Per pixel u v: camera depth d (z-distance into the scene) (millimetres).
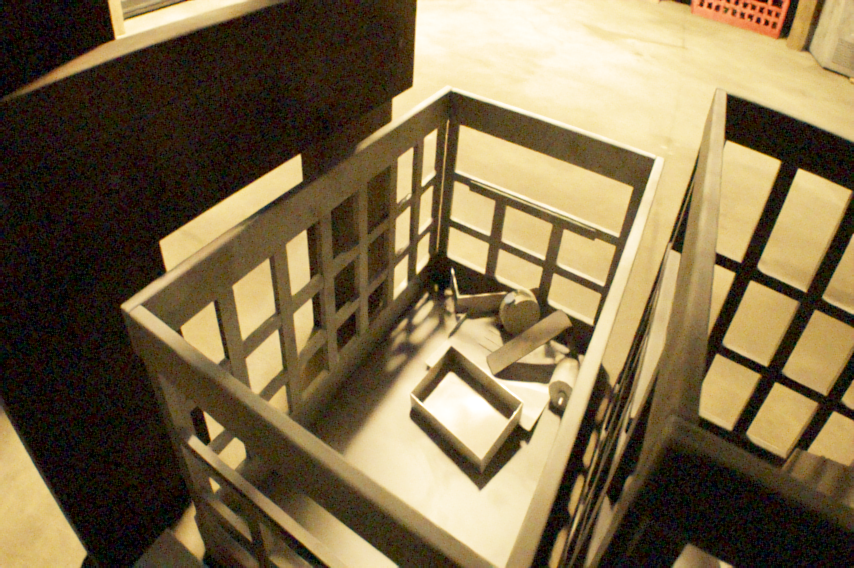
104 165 228
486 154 862
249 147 311
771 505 105
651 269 652
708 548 120
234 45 276
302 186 327
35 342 243
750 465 108
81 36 219
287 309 352
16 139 188
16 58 195
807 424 376
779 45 1870
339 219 470
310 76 341
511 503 393
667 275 290
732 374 523
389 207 443
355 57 379
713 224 185
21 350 236
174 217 276
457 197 749
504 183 791
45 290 219
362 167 381
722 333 387
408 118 423
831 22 1649
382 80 422
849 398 506
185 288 262
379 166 403
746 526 111
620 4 2008
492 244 530
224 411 214
